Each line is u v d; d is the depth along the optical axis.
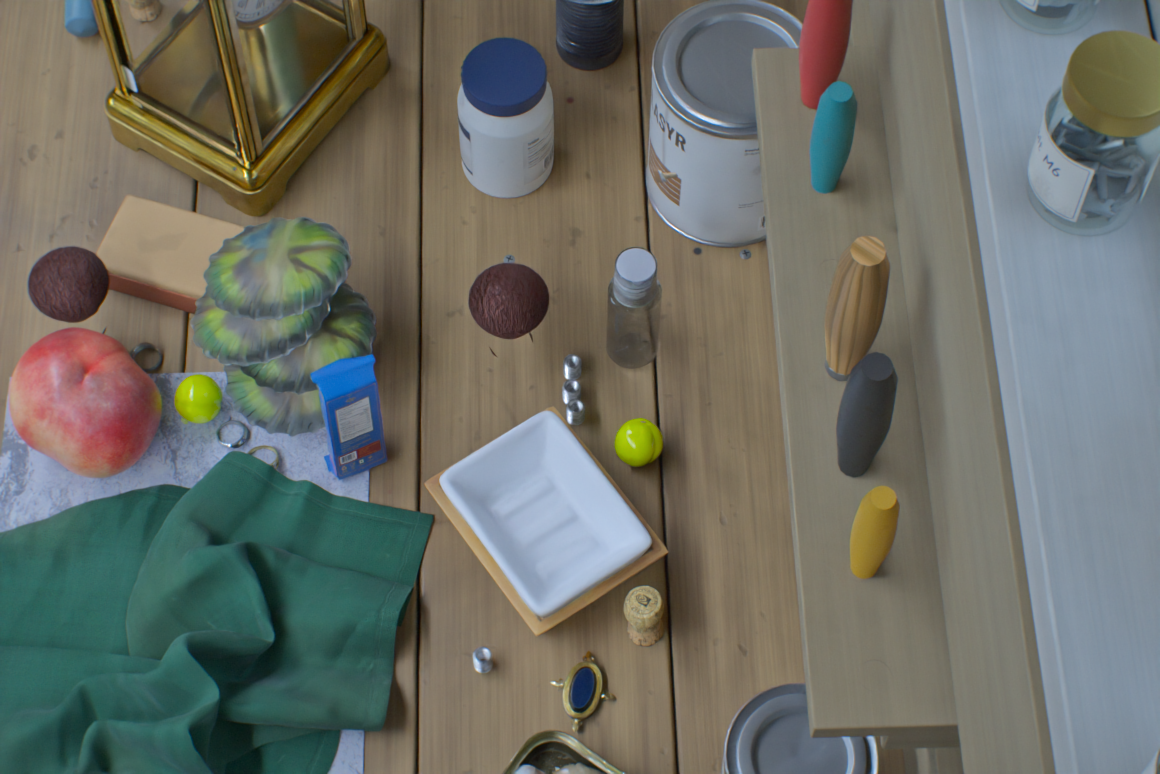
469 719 1.289
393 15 1.551
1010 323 0.923
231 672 1.287
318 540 1.343
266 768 1.271
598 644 1.313
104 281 1.362
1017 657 0.955
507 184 1.457
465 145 1.442
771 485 1.367
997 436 0.993
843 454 1.157
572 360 1.399
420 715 1.291
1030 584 0.891
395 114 1.508
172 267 1.414
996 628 0.998
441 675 1.303
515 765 1.249
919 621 1.137
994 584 1.000
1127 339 0.919
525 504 1.332
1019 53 0.994
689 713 1.292
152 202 1.440
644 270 1.329
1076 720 0.835
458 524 1.312
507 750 1.280
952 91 1.090
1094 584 0.863
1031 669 0.936
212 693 1.239
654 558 1.302
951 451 1.097
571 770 1.256
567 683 1.295
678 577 1.335
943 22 1.111
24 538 1.328
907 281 1.214
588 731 1.286
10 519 1.351
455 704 1.294
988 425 1.005
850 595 1.144
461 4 1.556
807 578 1.149
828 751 1.205
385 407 1.393
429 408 1.393
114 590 1.326
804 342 1.221
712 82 1.367
